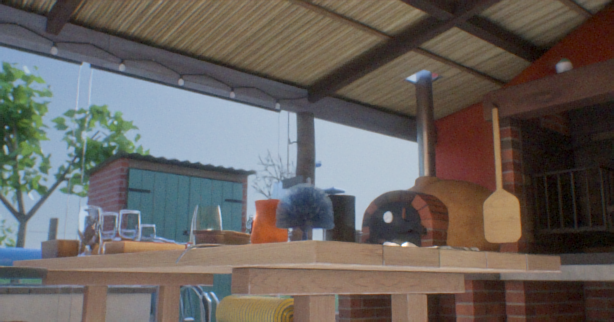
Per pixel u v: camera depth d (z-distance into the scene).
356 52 3.662
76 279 2.309
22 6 2.912
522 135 3.445
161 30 3.245
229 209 7.087
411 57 3.793
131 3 2.961
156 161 6.651
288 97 3.896
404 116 4.800
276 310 2.460
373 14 3.246
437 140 4.908
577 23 3.533
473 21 3.221
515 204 3.239
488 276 3.292
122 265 1.569
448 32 3.518
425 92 4.048
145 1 2.955
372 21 3.318
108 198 6.447
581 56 3.287
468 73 4.100
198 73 3.460
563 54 3.402
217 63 3.657
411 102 4.523
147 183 6.439
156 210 6.461
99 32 3.093
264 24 3.258
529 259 1.397
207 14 3.114
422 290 1.527
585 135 3.812
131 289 4.544
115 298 4.487
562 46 3.448
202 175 6.940
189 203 6.743
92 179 6.936
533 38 3.687
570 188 3.693
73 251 2.351
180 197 6.678
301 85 4.064
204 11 3.084
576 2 3.303
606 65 2.978
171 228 6.546
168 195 6.584
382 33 3.428
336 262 0.987
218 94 3.633
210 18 3.161
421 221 3.524
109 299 4.456
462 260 1.223
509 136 3.391
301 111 3.981
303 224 1.620
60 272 2.274
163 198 6.538
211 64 3.530
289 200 1.628
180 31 3.265
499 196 3.323
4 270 0.983
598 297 3.615
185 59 3.415
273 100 3.806
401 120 4.641
